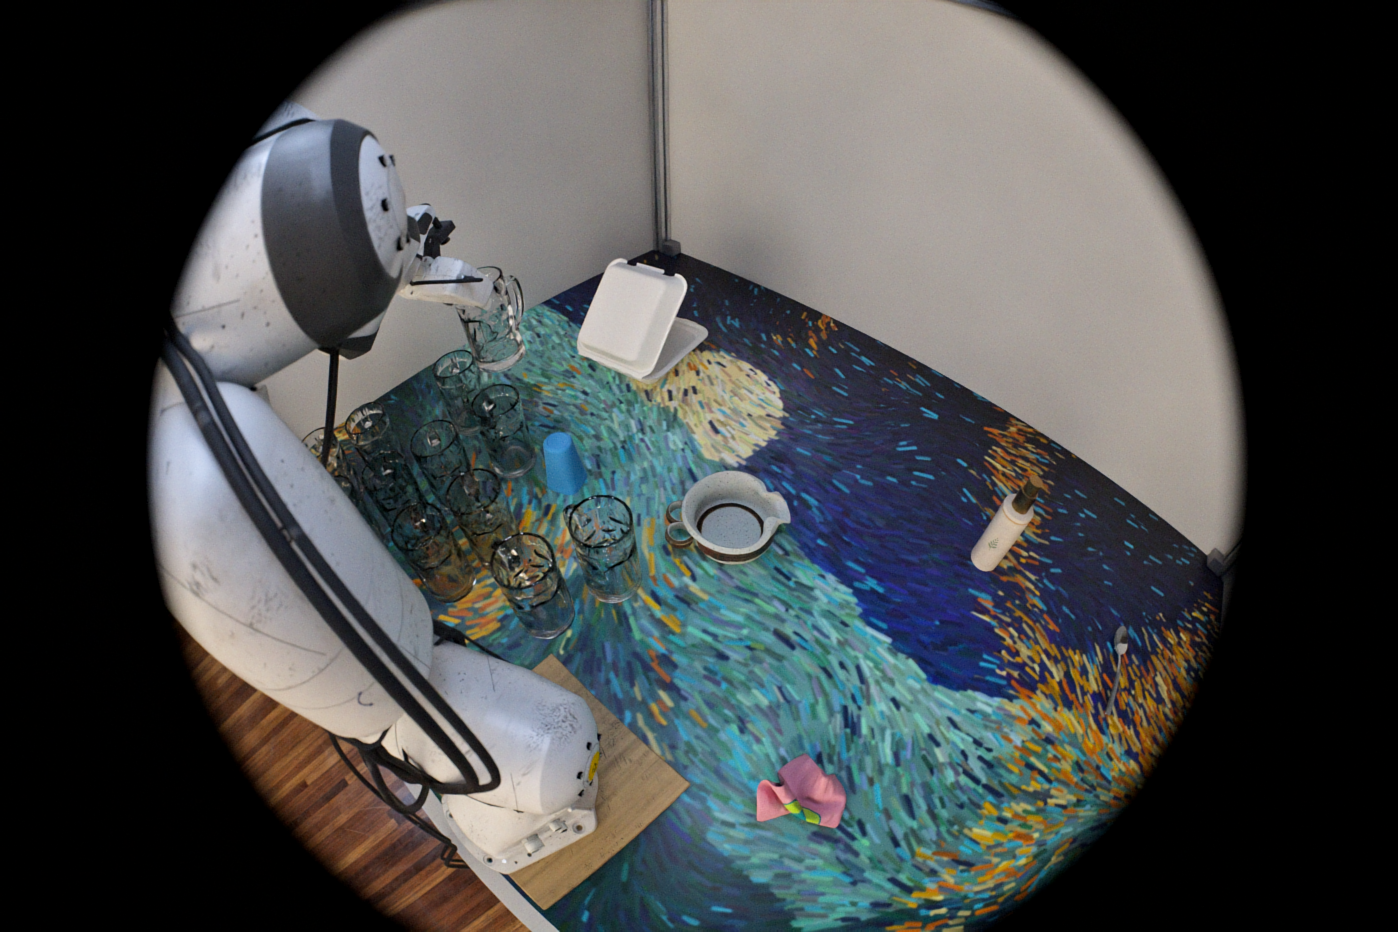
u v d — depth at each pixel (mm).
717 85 1095
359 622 145
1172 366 715
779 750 637
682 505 832
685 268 1486
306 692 169
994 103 706
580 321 1298
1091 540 847
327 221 136
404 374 1145
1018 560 827
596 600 791
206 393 119
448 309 1152
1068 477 958
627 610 781
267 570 138
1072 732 602
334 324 167
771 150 1129
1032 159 726
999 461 988
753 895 497
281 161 120
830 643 743
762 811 562
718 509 893
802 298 1350
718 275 1458
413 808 305
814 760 625
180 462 110
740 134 1154
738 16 917
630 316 1029
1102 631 714
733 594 801
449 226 642
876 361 1198
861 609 780
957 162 845
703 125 1206
